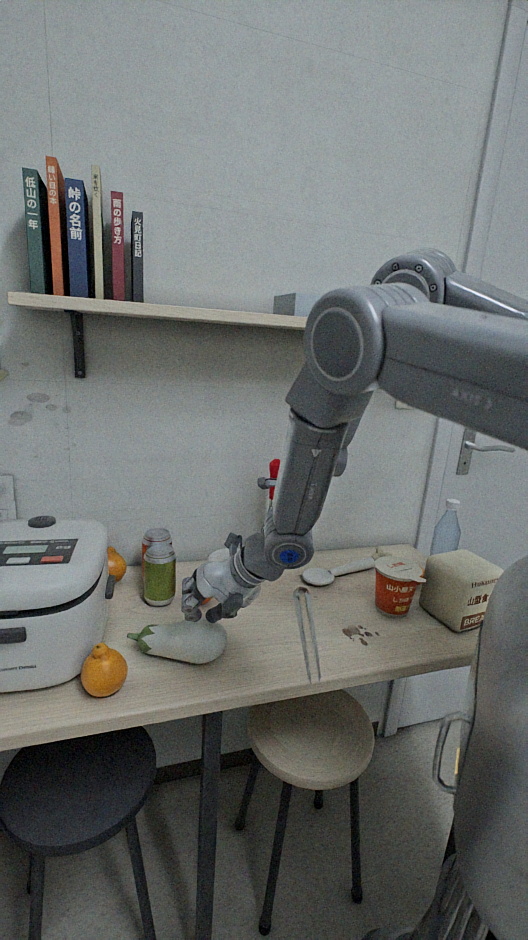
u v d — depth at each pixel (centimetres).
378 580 96.6
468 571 91.8
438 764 46.1
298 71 91.7
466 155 106.8
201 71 87.0
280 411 111.4
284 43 89.6
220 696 72.7
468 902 51.1
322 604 100.2
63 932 99.2
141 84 84.8
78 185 73.7
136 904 104.9
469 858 39.7
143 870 90.8
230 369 104.9
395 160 102.3
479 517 140.8
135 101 85.3
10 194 83.8
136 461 104.6
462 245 113.0
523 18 100.5
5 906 102.9
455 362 33.2
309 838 121.4
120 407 100.2
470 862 39.6
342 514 125.4
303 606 99.0
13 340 90.6
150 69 84.6
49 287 82.8
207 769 79.7
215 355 103.0
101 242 77.9
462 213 110.6
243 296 101.1
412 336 35.4
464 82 101.9
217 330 101.6
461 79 101.5
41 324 91.2
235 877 111.5
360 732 102.0
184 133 89.0
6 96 79.7
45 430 97.1
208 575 67.0
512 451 129.2
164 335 98.6
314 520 58.2
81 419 98.5
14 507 98.8
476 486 136.9
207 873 87.2
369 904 107.9
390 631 92.3
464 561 96.0
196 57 86.1
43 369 93.6
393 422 121.7
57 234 75.2
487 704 39.4
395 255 108.7
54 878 108.8
